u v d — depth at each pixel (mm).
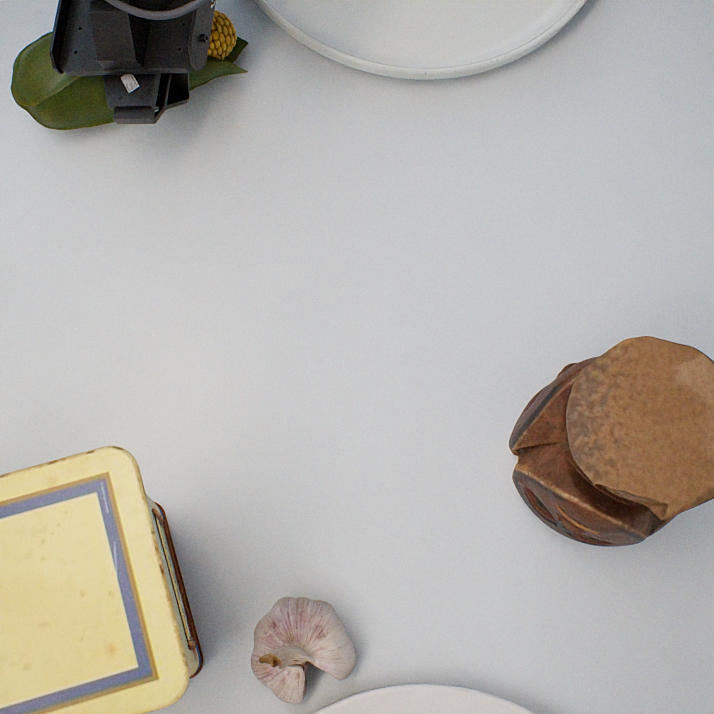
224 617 635
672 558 661
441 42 726
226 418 664
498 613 646
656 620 651
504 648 641
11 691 455
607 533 579
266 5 704
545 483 588
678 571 659
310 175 707
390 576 647
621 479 532
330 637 599
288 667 596
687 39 751
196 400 665
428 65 719
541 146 723
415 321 687
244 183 703
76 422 657
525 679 637
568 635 645
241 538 647
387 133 718
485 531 657
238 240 693
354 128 718
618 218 714
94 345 670
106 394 663
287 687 596
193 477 654
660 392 544
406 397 675
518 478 623
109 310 676
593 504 568
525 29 733
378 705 610
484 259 701
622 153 726
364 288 691
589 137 727
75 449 653
